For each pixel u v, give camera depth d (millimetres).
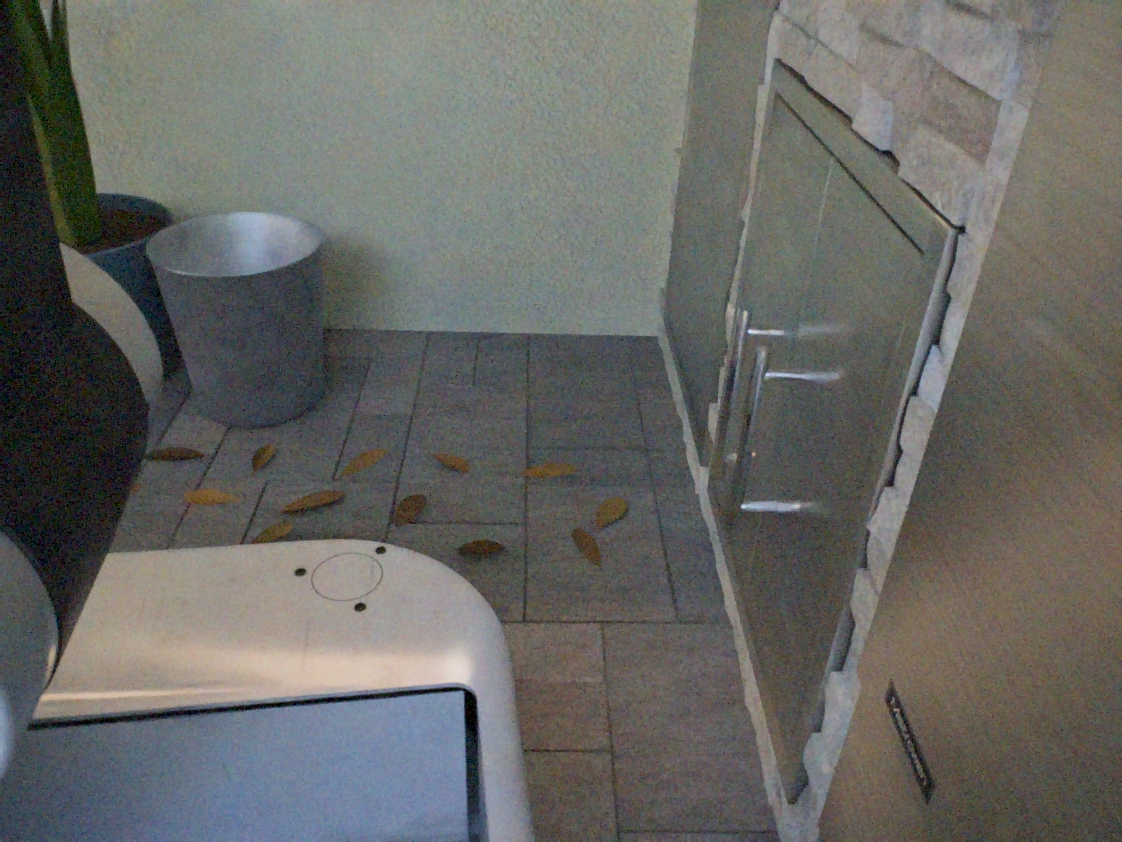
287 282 1326
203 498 1289
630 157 1571
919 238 576
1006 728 459
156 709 529
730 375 905
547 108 1523
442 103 1514
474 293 1704
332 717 554
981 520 488
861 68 701
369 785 594
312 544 653
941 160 554
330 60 1472
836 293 732
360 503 1297
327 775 583
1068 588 409
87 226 1414
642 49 1476
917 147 585
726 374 1126
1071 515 407
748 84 1042
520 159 1568
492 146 1555
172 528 1236
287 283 1327
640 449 1438
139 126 1522
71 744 534
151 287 1420
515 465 1388
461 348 1692
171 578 618
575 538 1244
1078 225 406
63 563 282
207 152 1548
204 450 1390
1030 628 439
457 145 1552
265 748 560
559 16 1445
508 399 1548
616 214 1627
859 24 697
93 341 340
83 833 579
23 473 275
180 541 1214
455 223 1628
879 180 644
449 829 633
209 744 551
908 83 611
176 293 1308
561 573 1190
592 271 1686
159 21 1434
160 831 589
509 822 477
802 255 824
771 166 936
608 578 1186
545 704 1011
